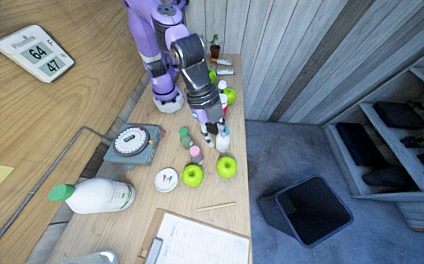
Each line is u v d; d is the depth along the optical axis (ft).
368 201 3.902
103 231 1.235
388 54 2.896
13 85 0.875
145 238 1.198
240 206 1.352
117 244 1.184
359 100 4.096
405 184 3.050
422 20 2.365
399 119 3.390
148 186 1.455
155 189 1.438
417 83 3.234
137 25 1.039
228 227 1.256
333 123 4.946
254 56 3.211
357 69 3.252
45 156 1.069
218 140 1.449
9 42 0.805
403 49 2.786
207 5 2.463
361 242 3.384
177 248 1.160
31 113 0.969
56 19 1.067
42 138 1.042
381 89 3.476
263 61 3.299
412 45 2.709
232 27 2.731
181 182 1.479
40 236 1.079
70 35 1.173
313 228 2.539
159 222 1.264
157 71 1.529
